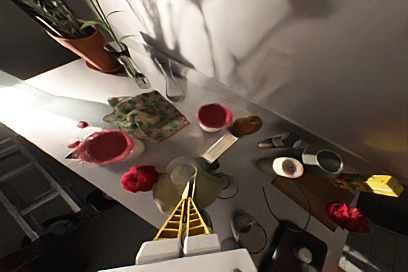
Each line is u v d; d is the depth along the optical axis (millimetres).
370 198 994
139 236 905
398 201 867
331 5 130
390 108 184
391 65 145
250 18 177
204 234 85
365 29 132
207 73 340
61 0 224
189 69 354
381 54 142
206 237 79
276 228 276
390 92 167
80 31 284
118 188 268
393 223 762
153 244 72
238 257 64
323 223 288
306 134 333
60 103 324
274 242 265
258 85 281
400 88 159
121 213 943
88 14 403
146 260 64
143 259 64
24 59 764
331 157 270
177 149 316
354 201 321
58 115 311
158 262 59
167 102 360
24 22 674
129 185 227
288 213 291
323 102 233
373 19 124
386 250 754
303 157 274
